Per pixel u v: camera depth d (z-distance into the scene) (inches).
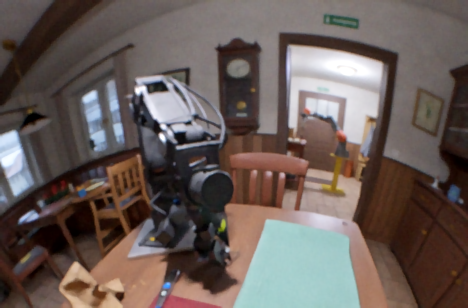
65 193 55.30
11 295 61.00
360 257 19.72
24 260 44.92
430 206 41.91
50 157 62.58
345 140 92.77
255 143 61.07
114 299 14.20
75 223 87.74
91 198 43.52
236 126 54.48
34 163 54.86
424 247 47.11
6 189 46.34
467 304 28.14
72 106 45.37
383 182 57.75
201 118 10.59
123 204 50.60
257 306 14.93
